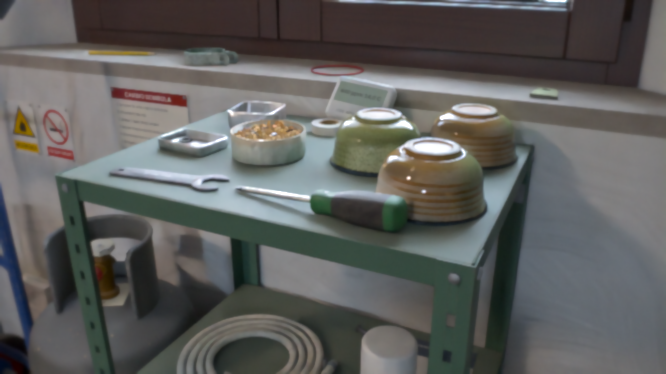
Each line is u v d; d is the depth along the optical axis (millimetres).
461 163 563
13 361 1521
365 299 1037
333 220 567
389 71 1005
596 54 882
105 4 1289
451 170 554
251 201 612
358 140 679
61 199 700
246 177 680
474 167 570
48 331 981
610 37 865
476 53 981
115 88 1133
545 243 852
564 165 802
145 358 959
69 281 1063
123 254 1301
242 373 882
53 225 1387
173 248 1218
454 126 711
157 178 665
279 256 1093
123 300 1023
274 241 572
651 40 857
